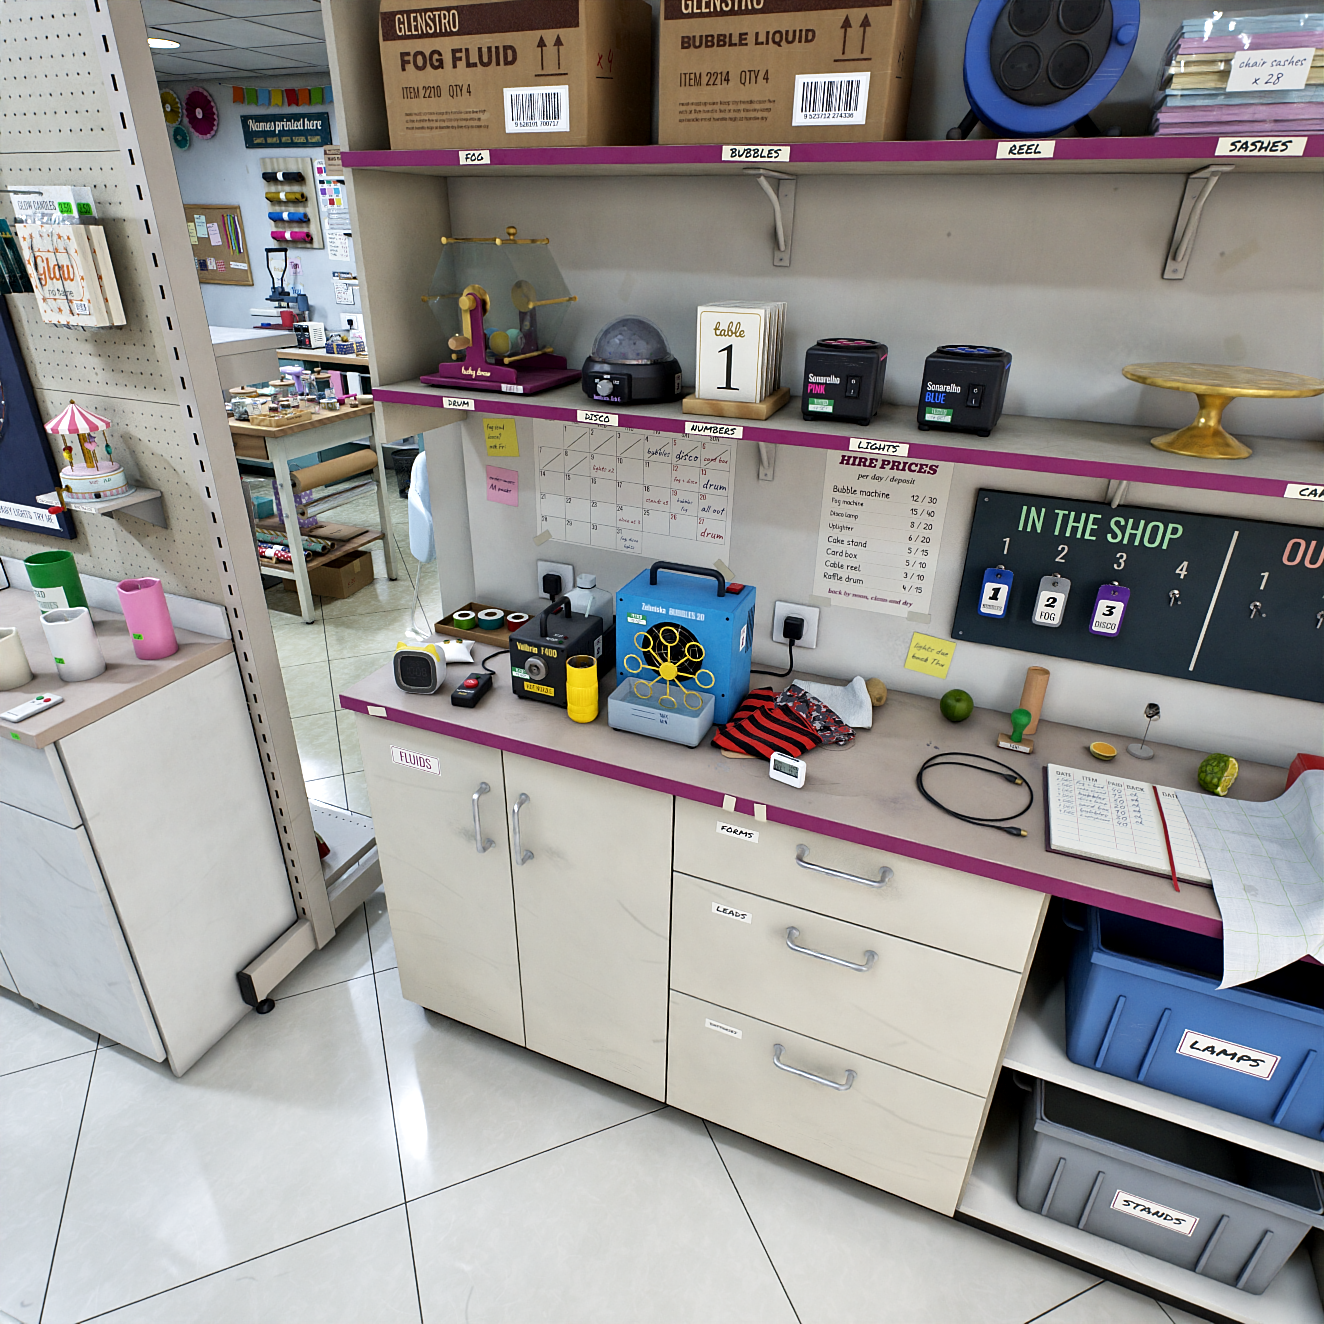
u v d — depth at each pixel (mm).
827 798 1297
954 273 1284
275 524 4417
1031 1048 1387
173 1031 1815
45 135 1417
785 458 1503
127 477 1687
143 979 1723
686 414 1293
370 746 1619
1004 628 1462
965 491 1407
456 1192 1646
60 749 1475
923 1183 1519
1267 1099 1251
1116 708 1456
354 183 1338
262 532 4166
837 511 1505
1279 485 1006
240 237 6094
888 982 1361
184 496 1645
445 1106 1806
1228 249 1147
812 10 1016
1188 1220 1389
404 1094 1829
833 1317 1467
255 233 6043
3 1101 1801
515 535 1798
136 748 1605
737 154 1086
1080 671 1454
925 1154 1487
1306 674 1310
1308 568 1251
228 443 1610
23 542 1913
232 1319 1451
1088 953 1323
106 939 1667
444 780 1577
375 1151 1717
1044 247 1226
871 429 1216
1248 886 1115
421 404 1430
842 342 1257
